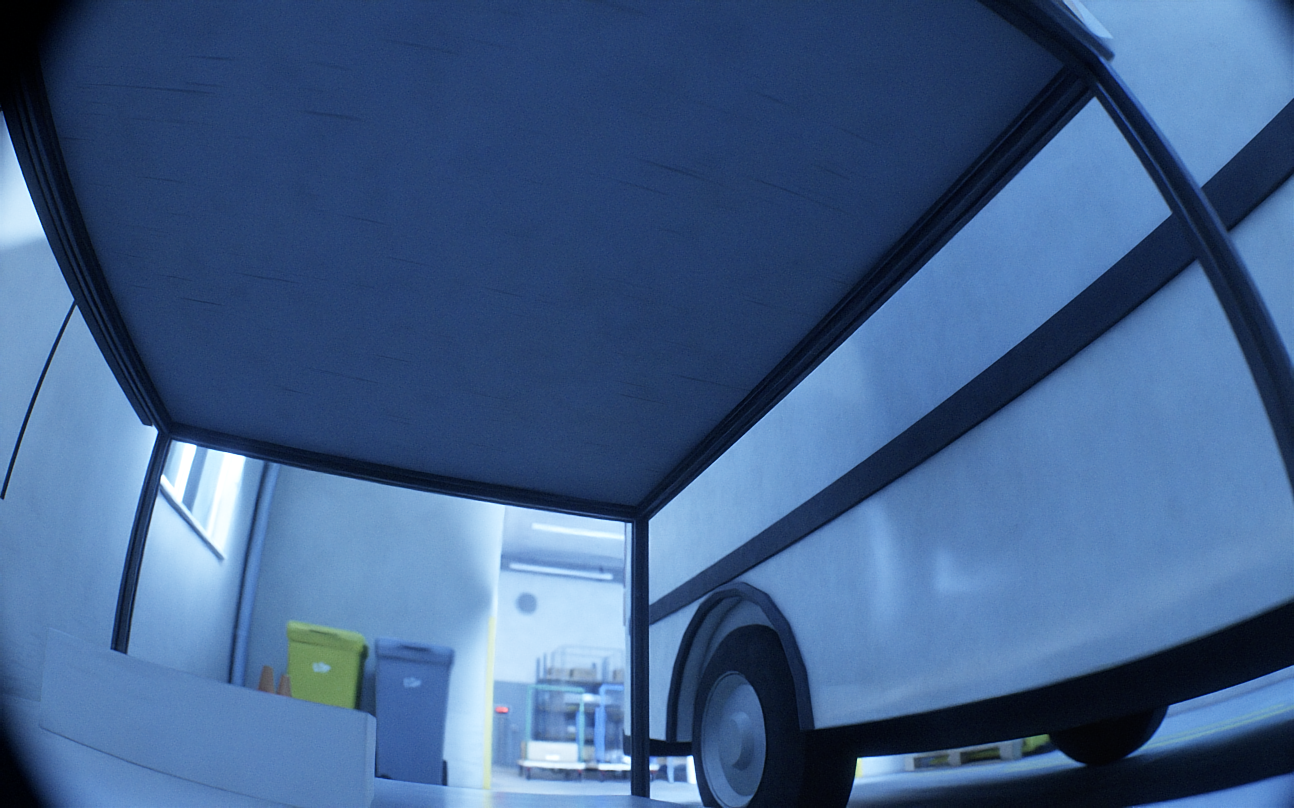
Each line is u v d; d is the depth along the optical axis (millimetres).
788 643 1502
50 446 1225
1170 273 703
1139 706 890
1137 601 699
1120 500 762
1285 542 499
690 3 495
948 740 1336
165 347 896
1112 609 736
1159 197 730
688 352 972
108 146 524
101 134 505
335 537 4011
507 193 690
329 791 506
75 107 458
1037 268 975
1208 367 645
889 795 2886
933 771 4164
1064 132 917
